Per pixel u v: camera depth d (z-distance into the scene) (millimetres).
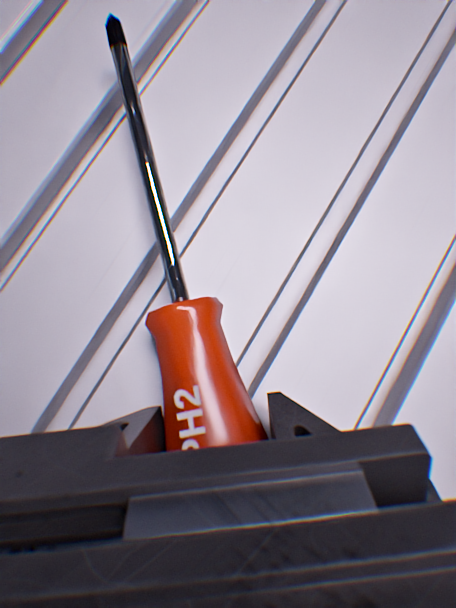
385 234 159
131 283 152
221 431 118
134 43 166
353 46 171
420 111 168
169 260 132
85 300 150
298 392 149
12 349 146
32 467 79
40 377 145
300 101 166
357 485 71
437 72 171
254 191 159
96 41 165
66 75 162
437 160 165
